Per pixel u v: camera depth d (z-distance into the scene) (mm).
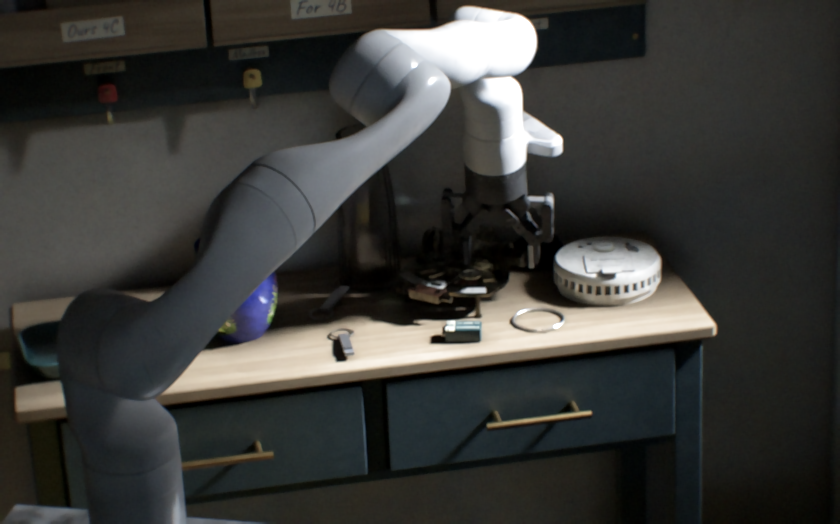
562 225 2924
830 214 2989
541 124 2647
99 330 1975
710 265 2987
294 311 2740
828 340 3067
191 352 2017
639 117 2882
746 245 2985
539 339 2632
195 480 2610
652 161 2910
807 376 3084
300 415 2601
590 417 2631
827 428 3123
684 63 2863
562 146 2879
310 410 2601
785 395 3089
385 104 2199
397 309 2731
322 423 2611
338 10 2696
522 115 2663
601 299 2708
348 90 2213
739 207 2960
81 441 2031
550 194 2667
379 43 2213
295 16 2690
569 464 3071
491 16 2502
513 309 2714
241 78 2751
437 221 2889
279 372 2583
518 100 2561
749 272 3002
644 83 2864
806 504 3168
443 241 2902
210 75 2742
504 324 2675
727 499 3140
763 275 3008
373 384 2616
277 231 2078
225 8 2670
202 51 2728
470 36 2395
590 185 2908
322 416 2607
